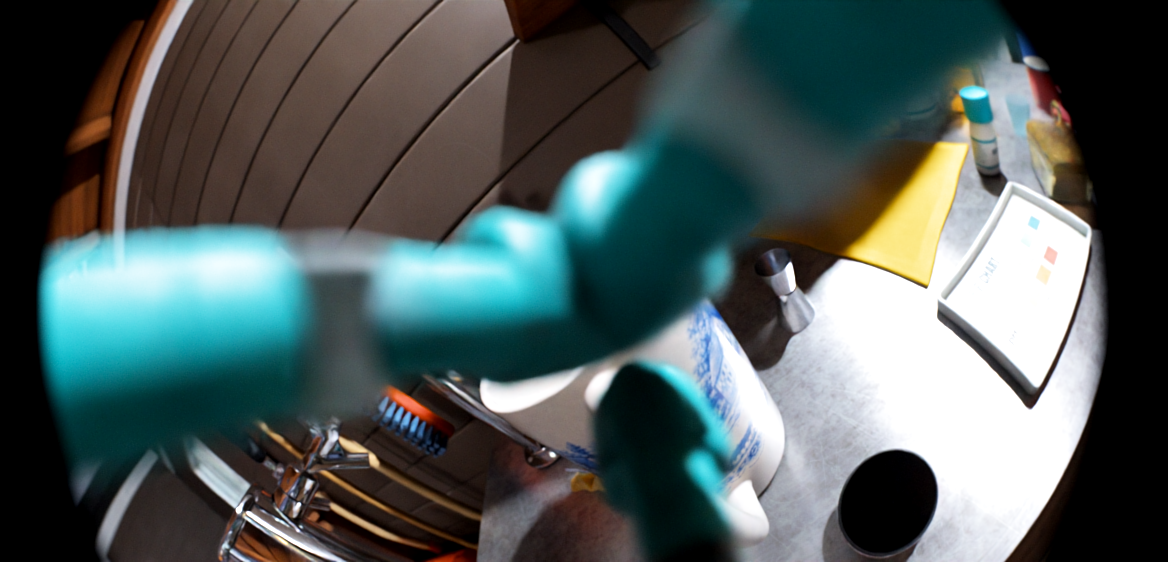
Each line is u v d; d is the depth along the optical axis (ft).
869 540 0.341
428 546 3.056
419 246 1.659
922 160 0.752
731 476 0.590
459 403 1.282
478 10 1.091
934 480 0.297
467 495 2.800
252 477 2.897
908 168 0.816
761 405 0.630
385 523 3.198
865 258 0.844
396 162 1.438
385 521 3.167
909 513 0.304
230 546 0.261
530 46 1.221
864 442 0.551
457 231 1.642
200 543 3.181
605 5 1.088
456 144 1.428
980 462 0.236
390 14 1.018
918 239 0.672
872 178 0.988
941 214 0.603
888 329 0.660
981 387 0.318
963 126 0.543
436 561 2.868
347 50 1.072
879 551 0.306
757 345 1.051
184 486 3.865
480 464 2.551
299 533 0.424
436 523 3.126
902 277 0.690
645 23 1.177
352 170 1.411
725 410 0.530
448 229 1.632
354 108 1.250
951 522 0.228
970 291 0.432
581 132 1.453
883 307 0.710
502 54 1.230
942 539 0.223
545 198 1.601
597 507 1.053
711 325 0.530
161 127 0.763
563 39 1.213
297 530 0.426
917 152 0.790
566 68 1.291
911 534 0.271
